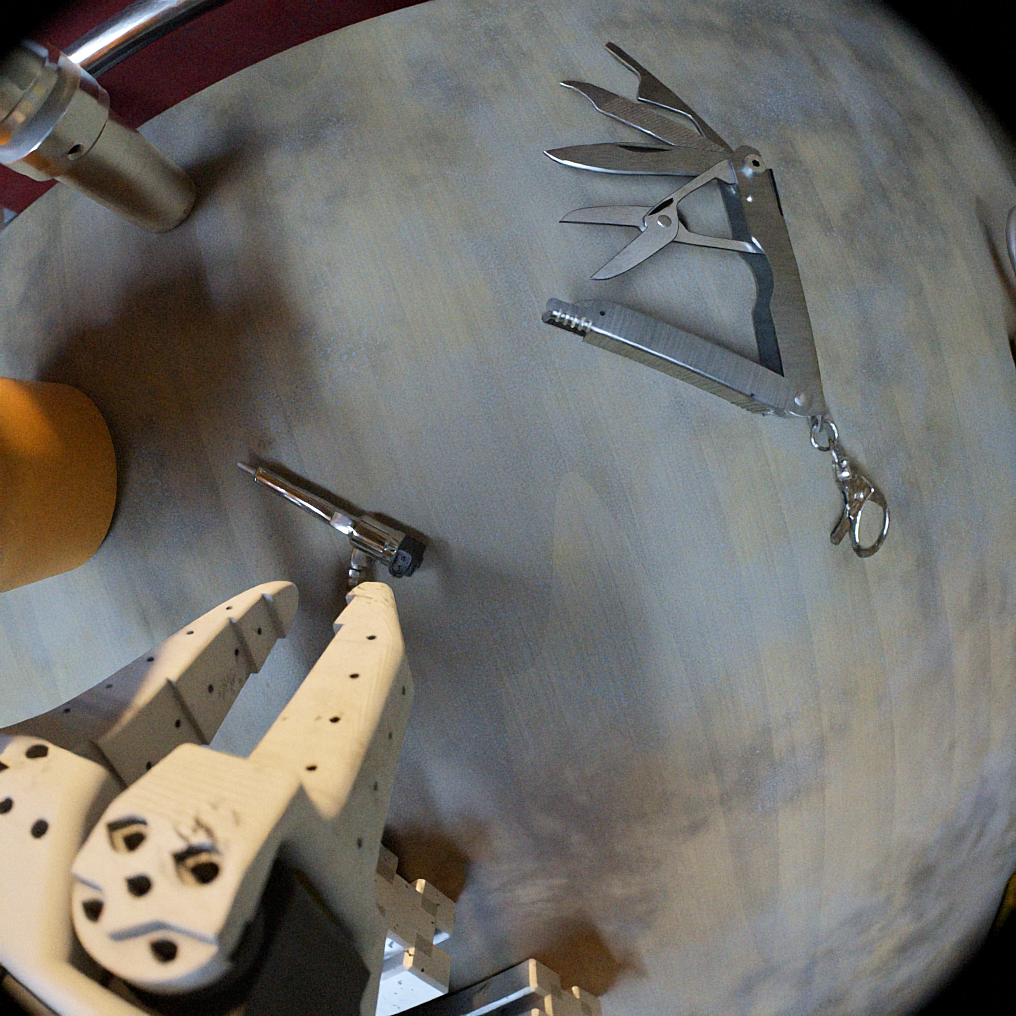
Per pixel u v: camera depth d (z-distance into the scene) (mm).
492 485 143
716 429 140
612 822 152
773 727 148
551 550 144
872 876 155
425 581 146
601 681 148
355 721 81
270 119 133
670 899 156
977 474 139
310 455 143
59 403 122
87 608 150
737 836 153
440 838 154
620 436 141
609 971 160
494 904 157
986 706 147
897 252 132
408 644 148
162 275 139
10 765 54
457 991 162
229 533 146
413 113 133
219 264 139
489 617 147
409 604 147
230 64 220
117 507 146
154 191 116
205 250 138
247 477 144
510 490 143
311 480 144
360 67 131
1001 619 143
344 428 143
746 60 127
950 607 143
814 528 142
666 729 149
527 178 135
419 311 139
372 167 135
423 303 139
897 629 145
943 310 134
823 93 127
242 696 151
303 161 135
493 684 148
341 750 75
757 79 128
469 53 130
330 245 138
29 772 53
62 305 140
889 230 132
